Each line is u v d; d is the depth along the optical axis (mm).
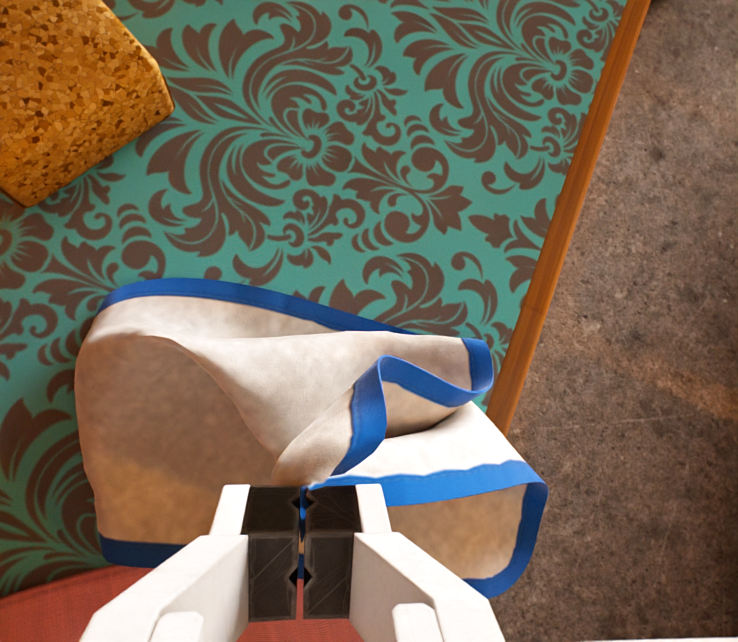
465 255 199
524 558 186
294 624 165
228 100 197
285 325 183
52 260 177
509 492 185
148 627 65
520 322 200
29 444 166
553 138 214
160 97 178
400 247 196
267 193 192
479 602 72
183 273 183
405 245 196
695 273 1255
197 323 175
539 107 216
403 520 175
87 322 175
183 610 72
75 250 179
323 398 166
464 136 208
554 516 1099
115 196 184
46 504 164
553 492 1108
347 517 91
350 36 209
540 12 225
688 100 1346
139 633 64
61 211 181
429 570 78
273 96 200
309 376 162
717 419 1193
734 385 1215
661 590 1102
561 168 212
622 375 1179
